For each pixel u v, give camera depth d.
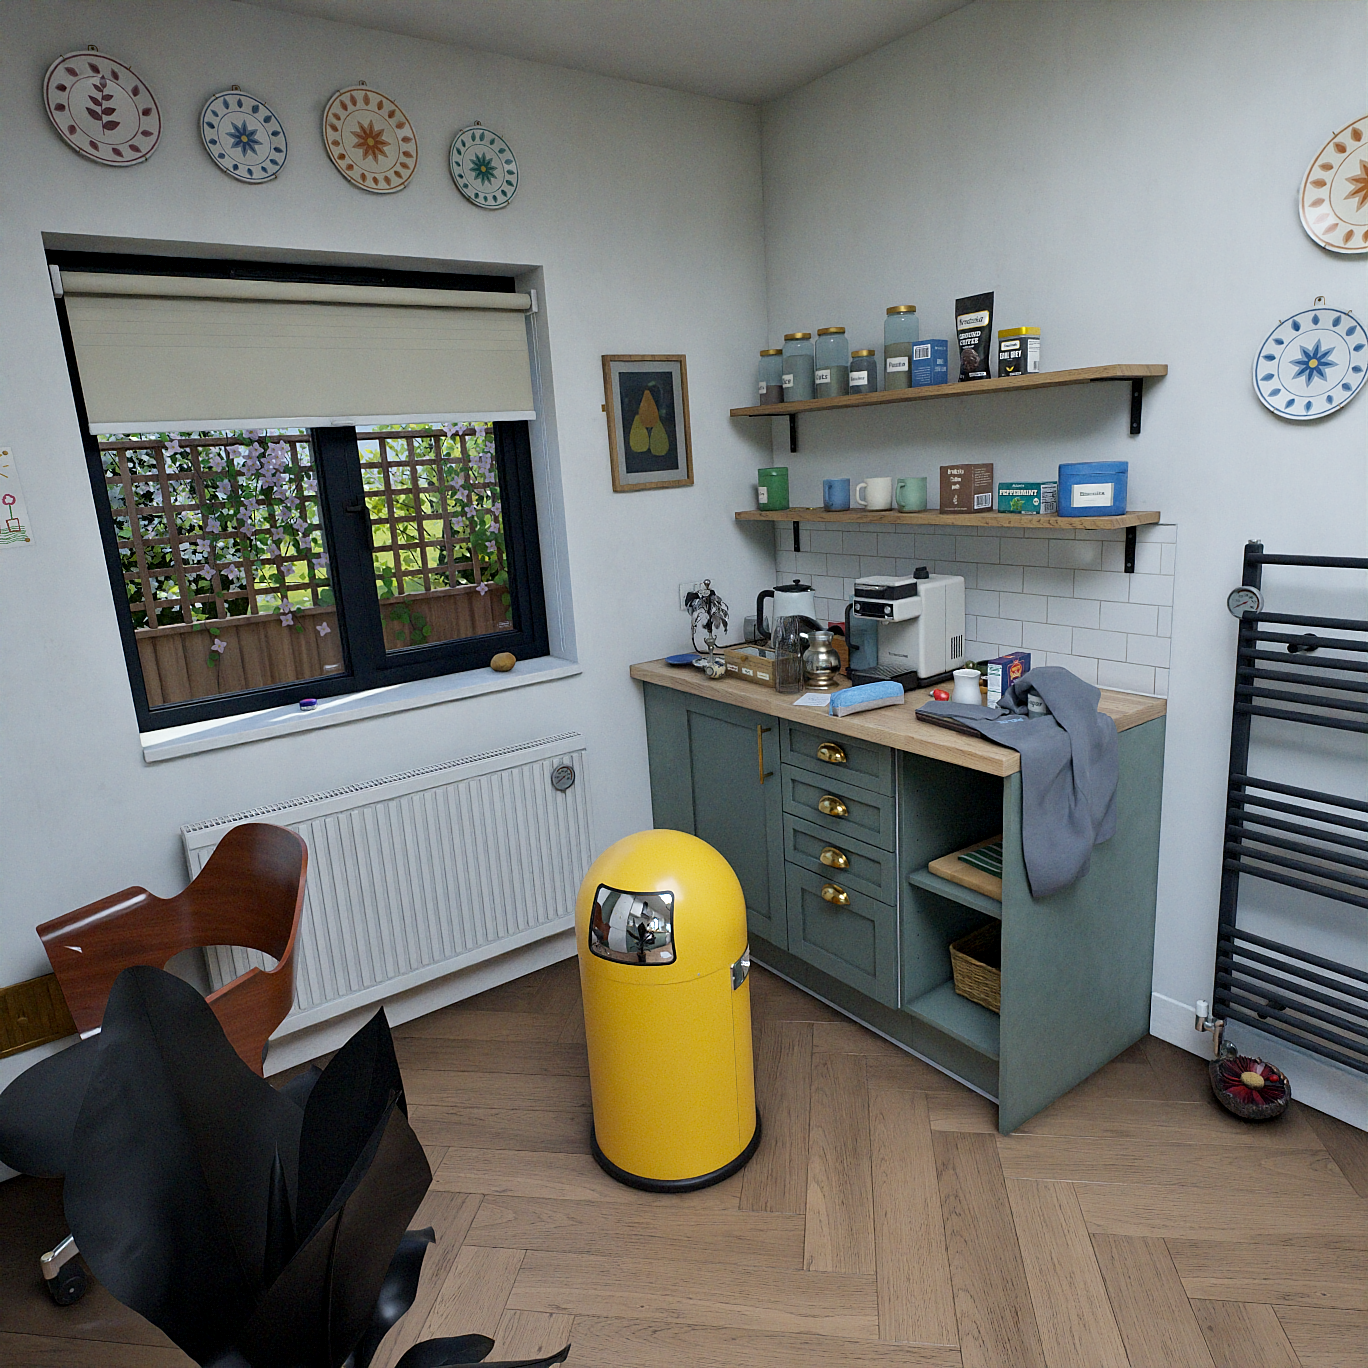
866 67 2.724
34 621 2.146
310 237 2.364
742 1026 2.130
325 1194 1.216
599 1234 1.998
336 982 2.577
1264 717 2.177
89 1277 1.969
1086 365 2.363
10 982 2.221
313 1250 1.039
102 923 2.156
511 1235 2.010
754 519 3.131
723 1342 1.739
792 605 2.999
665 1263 1.916
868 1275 1.860
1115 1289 1.797
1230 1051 2.356
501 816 2.795
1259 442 2.082
